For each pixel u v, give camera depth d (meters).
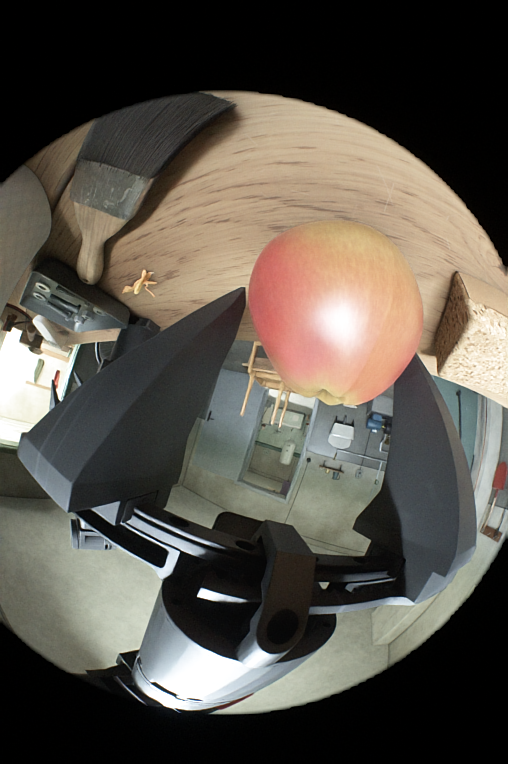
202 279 0.117
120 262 0.106
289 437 7.186
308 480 2.990
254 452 7.726
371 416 2.519
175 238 0.080
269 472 7.250
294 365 0.052
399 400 0.055
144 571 1.376
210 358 0.058
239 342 2.413
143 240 0.083
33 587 0.422
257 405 3.632
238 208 0.055
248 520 0.124
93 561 1.180
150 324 0.211
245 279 0.106
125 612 0.760
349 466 2.706
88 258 0.086
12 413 2.722
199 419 4.235
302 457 3.120
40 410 3.424
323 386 0.051
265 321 0.052
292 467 6.876
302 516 2.870
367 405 2.750
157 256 0.098
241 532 0.111
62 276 0.103
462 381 0.051
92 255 0.083
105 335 0.331
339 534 2.460
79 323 0.241
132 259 0.103
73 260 0.099
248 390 1.691
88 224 0.054
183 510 3.064
